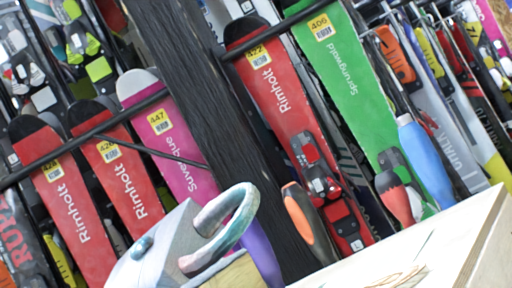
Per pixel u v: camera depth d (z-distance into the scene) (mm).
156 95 2167
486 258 957
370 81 2080
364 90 2084
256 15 2168
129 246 2428
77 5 2412
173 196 2358
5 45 2476
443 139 2681
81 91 2692
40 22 2920
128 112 2186
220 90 2093
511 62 4573
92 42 2372
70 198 2272
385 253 1159
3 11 2481
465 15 3897
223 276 1158
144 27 2120
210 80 2096
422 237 1128
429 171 1288
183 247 1309
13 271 2305
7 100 2532
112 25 2639
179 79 2112
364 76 2082
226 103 2093
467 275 859
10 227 2303
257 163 2089
